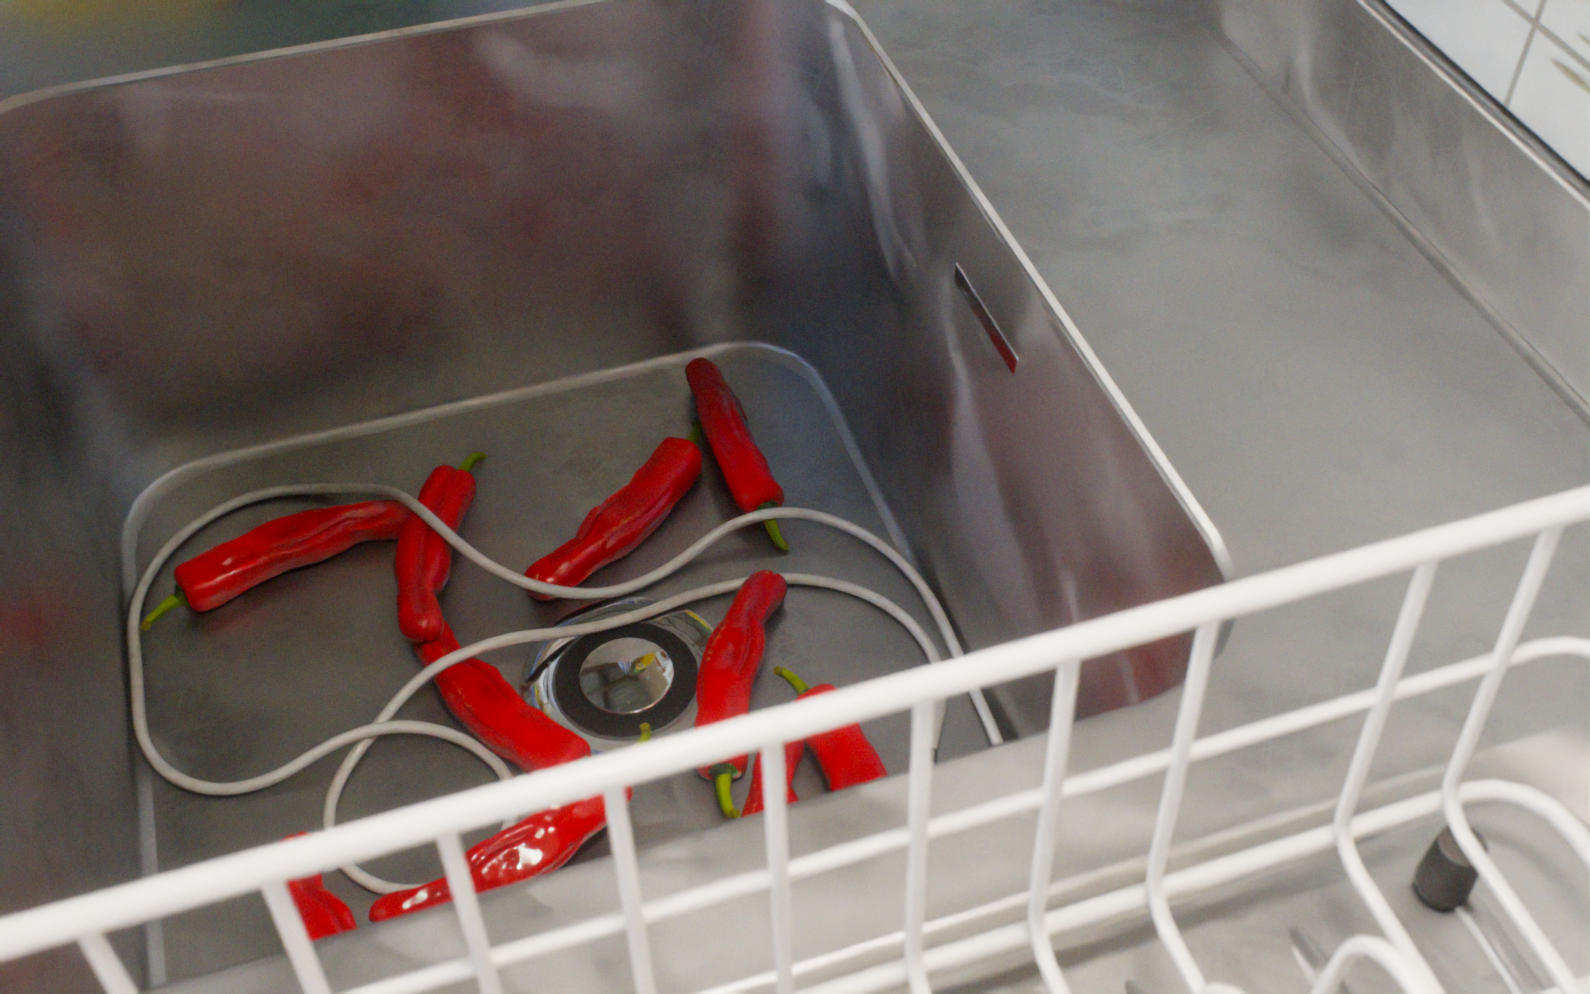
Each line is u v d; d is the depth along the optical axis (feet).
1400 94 1.901
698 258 2.659
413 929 1.307
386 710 2.221
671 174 2.539
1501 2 1.729
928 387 2.276
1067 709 1.053
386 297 2.517
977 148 2.058
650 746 0.953
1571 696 1.469
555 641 2.349
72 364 2.354
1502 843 1.388
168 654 2.336
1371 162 1.985
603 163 2.487
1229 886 1.359
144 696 2.284
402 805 2.162
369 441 2.638
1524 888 1.358
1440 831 1.312
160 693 2.288
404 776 2.194
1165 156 2.047
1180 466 1.669
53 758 1.870
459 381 2.664
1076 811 1.384
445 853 0.946
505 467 2.598
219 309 2.437
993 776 1.408
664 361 2.765
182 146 2.254
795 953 1.293
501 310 2.601
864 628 2.372
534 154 2.439
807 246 2.618
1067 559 1.939
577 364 2.720
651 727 2.249
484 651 2.252
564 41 2.337
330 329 2.521
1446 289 1.867
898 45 2.226
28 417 2.175
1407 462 1.674
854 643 2.353
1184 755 1.135
